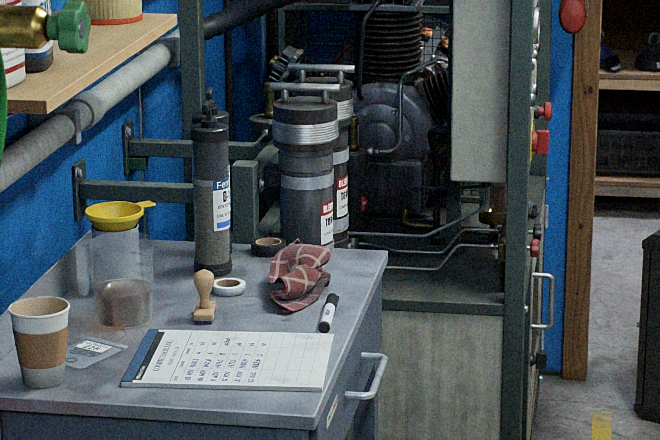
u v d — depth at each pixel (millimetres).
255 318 2524
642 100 6320
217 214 2686
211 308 2518
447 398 3356
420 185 3686
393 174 3682
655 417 4254
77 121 2686
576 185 4381
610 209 6110
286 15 4185
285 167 2925
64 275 2635
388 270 3480
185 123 3275
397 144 3480
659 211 6081
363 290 2645
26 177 2701
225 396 2234
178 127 3647
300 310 2557
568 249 4434
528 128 3163
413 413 3378
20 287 2695
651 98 6312
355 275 2716
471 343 3314
